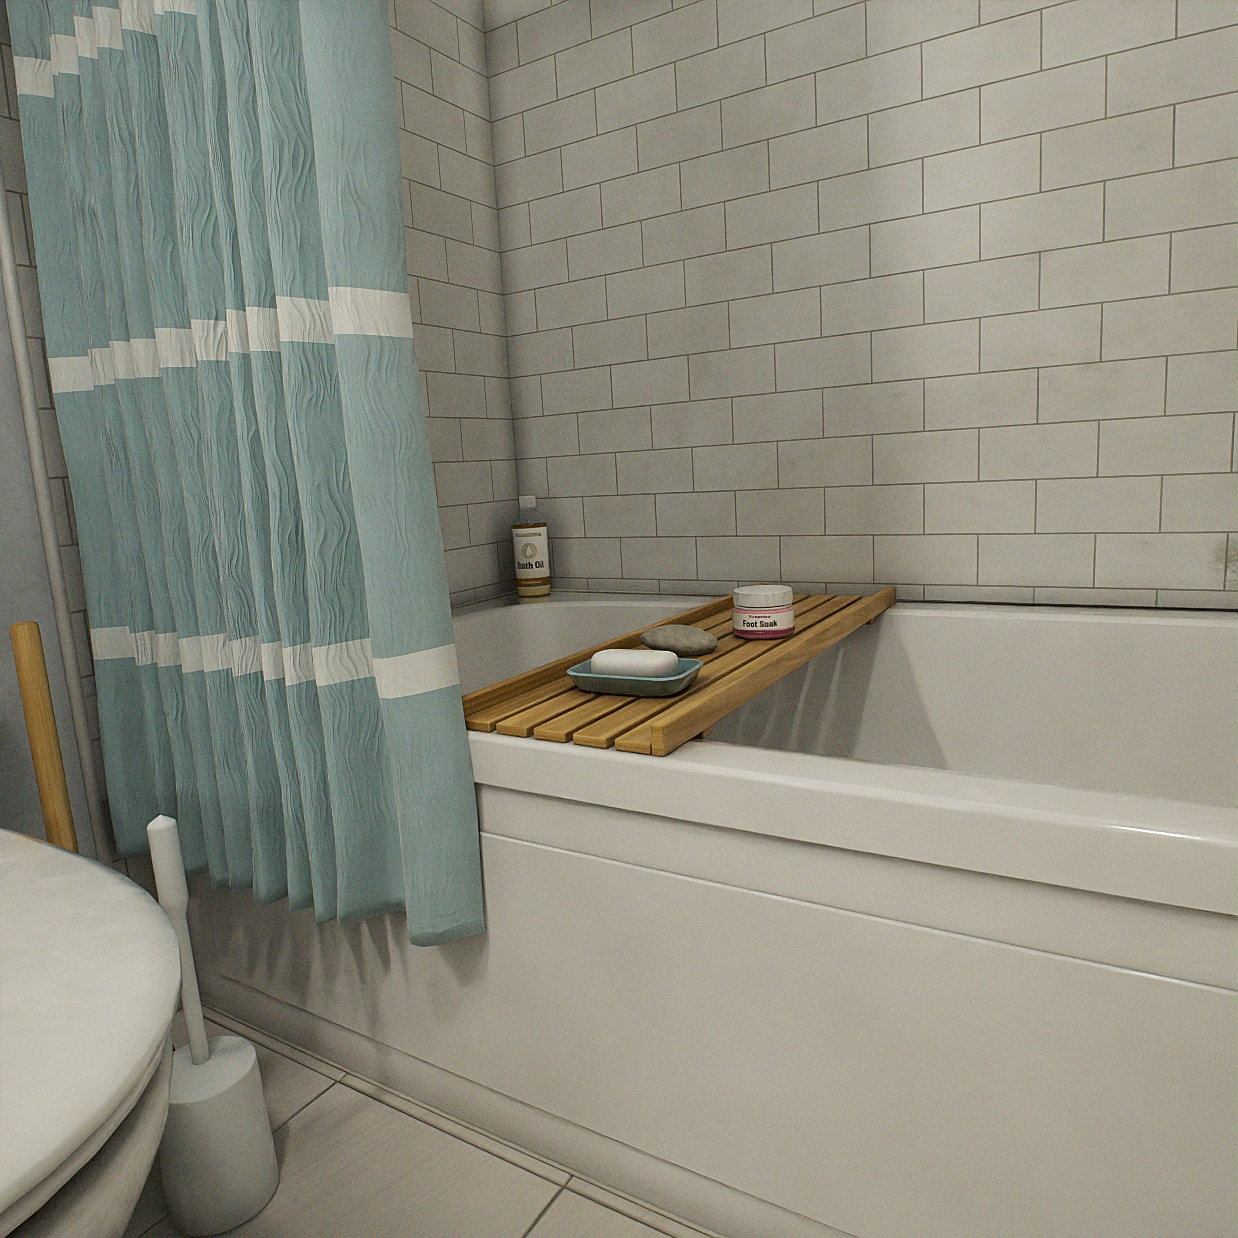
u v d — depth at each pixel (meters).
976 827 0.553
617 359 1.506
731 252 1.367
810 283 1.312
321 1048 0.991
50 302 0.905
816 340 1.322
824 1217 0.667
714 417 1.432
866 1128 0.634
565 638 1.507
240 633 0.837
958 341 1.219
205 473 0.803
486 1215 0.768
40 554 0.952
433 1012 0.868
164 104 0.788
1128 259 1.096
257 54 0.683
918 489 1.283
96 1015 0.344
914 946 0.590
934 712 1.234
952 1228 0.612
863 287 1.273
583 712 0.782
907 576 1.314
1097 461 1.155
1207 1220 0.521
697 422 1.449
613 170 1.447
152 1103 0.359
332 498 0.756
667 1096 0.728
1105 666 1.113
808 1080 0.653
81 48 0.798
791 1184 0.678
